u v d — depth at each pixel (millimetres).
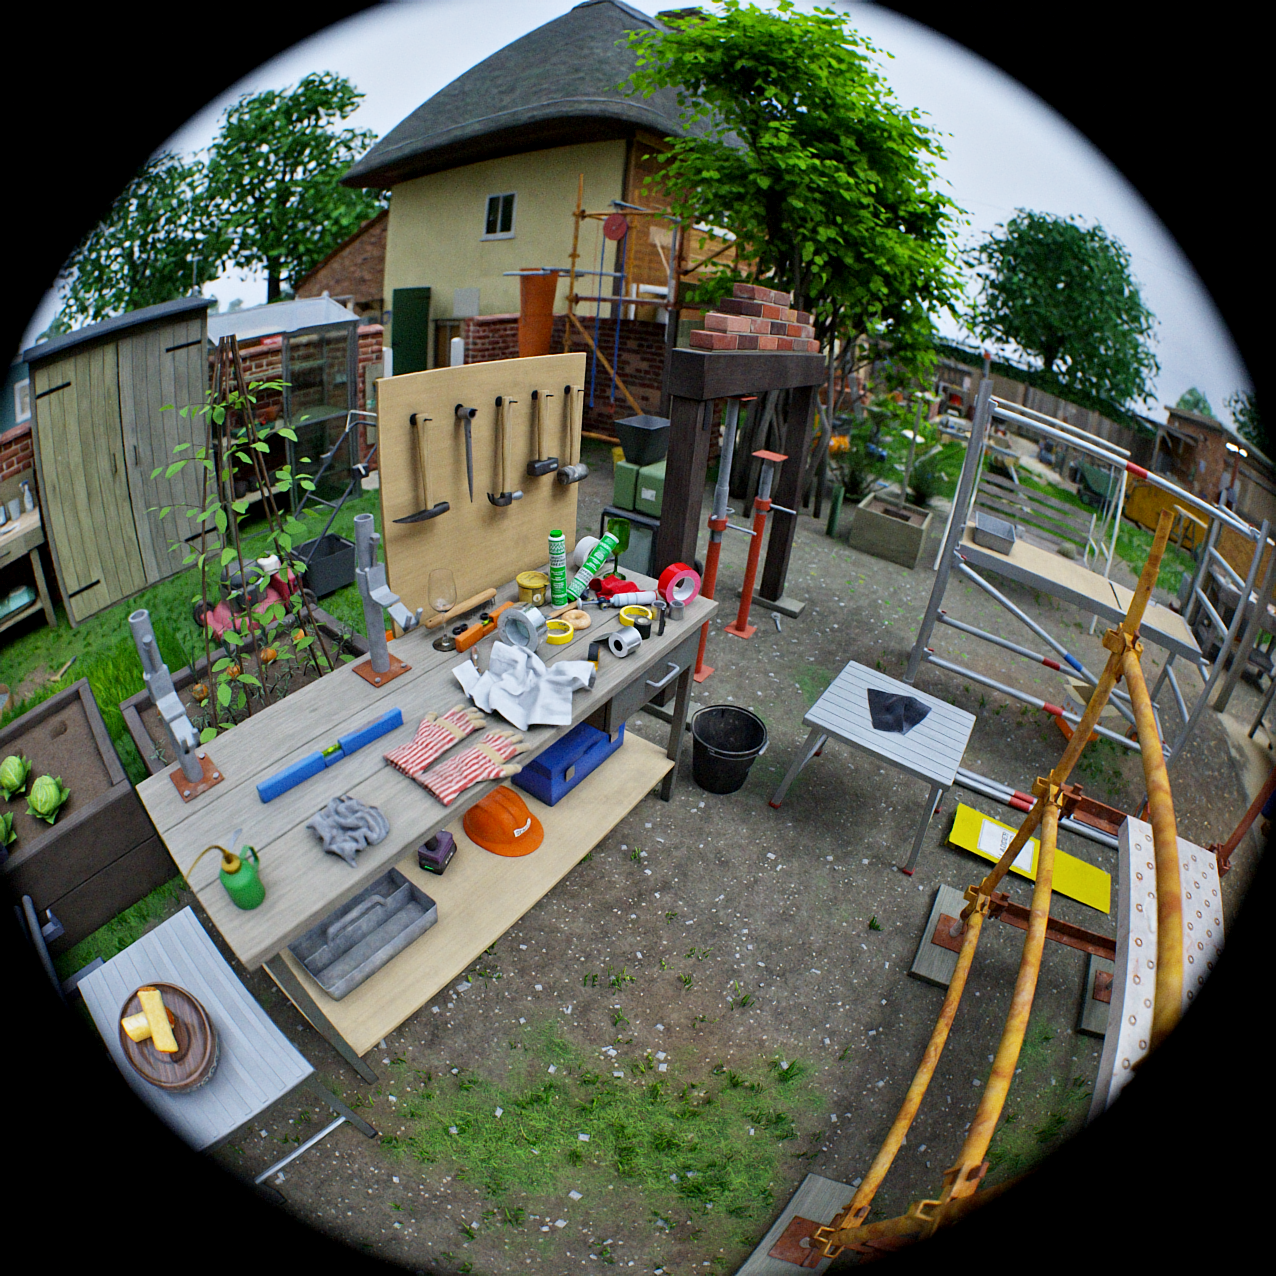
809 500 5717
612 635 1691
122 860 1464
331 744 1290
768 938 1874
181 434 3316
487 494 1752
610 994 1666
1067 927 1496
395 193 8170
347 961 1418
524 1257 849
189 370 3158
